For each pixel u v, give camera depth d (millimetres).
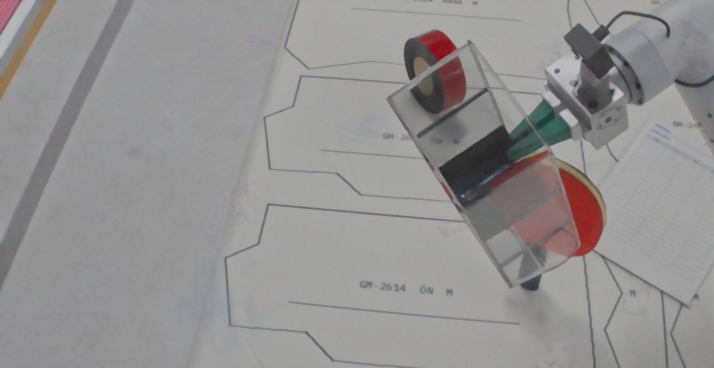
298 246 1190
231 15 1536
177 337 1097
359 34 1487
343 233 1203
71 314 1123
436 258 1169
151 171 1292
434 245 1184
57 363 1072
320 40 1479
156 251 1191
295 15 1528
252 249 1189
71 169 1301
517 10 1519
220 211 1236
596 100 815
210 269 1169
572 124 829
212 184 1271
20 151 1331
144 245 1199
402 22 1505
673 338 1065
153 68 1449
